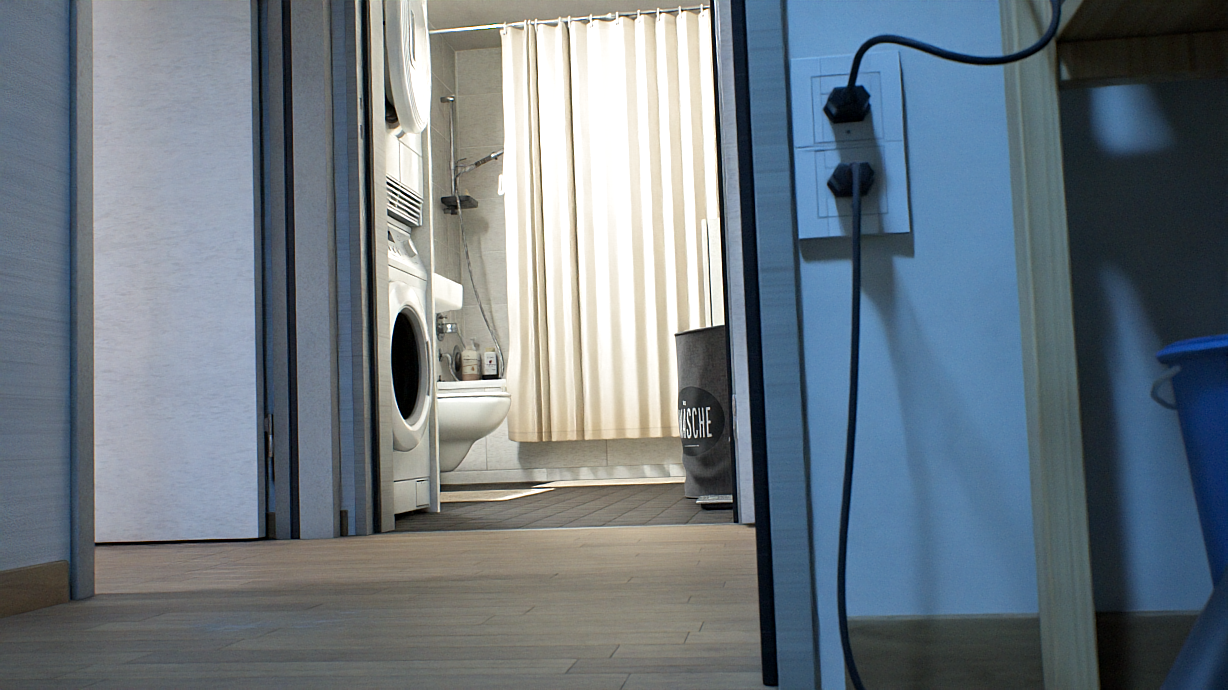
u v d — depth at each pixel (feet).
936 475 3.005
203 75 9.100
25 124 5.456
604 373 18.430
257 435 8.839
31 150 5.491
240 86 9.049
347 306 9.185
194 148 9.067
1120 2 2.581
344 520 9.023
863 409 3.043
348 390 9.135
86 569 5.686
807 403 3.064
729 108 8.608
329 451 8.848
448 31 19.169
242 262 8.943
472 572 6.139
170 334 8.985
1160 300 2.958
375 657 3.778
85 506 5.703
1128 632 2.876
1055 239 2.771
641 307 18.457
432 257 11.839
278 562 7.093
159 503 8.899
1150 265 2.968
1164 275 2.961
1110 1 2.573
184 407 8.926
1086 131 3.014
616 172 18.698
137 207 9.099
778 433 3.027
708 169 18.435
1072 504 2.723
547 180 18.683
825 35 3.127
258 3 9.475
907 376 3.033
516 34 19.047
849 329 3.063
